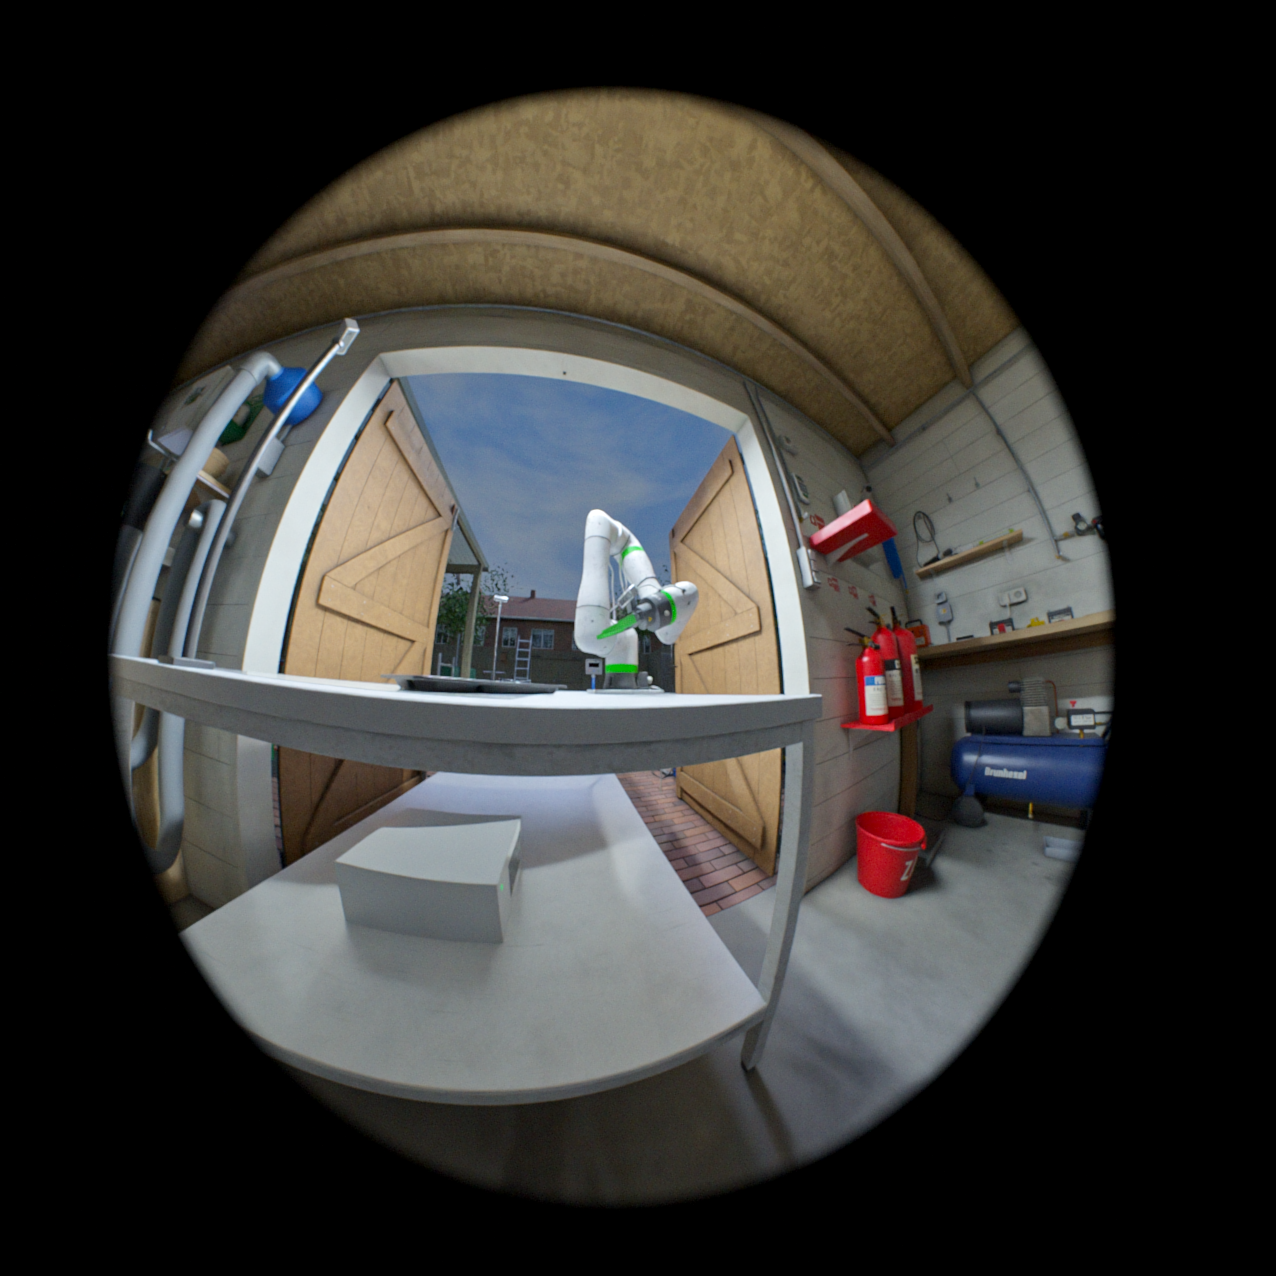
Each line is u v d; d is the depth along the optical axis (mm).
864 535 655
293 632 438
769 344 812
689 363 873
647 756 216
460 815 571
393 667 973
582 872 576
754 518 924
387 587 895
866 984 225
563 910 435
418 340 547
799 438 1010
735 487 1038
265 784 312
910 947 240
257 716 119
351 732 152
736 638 1066
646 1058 152
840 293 464
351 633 692
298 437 386
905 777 781
